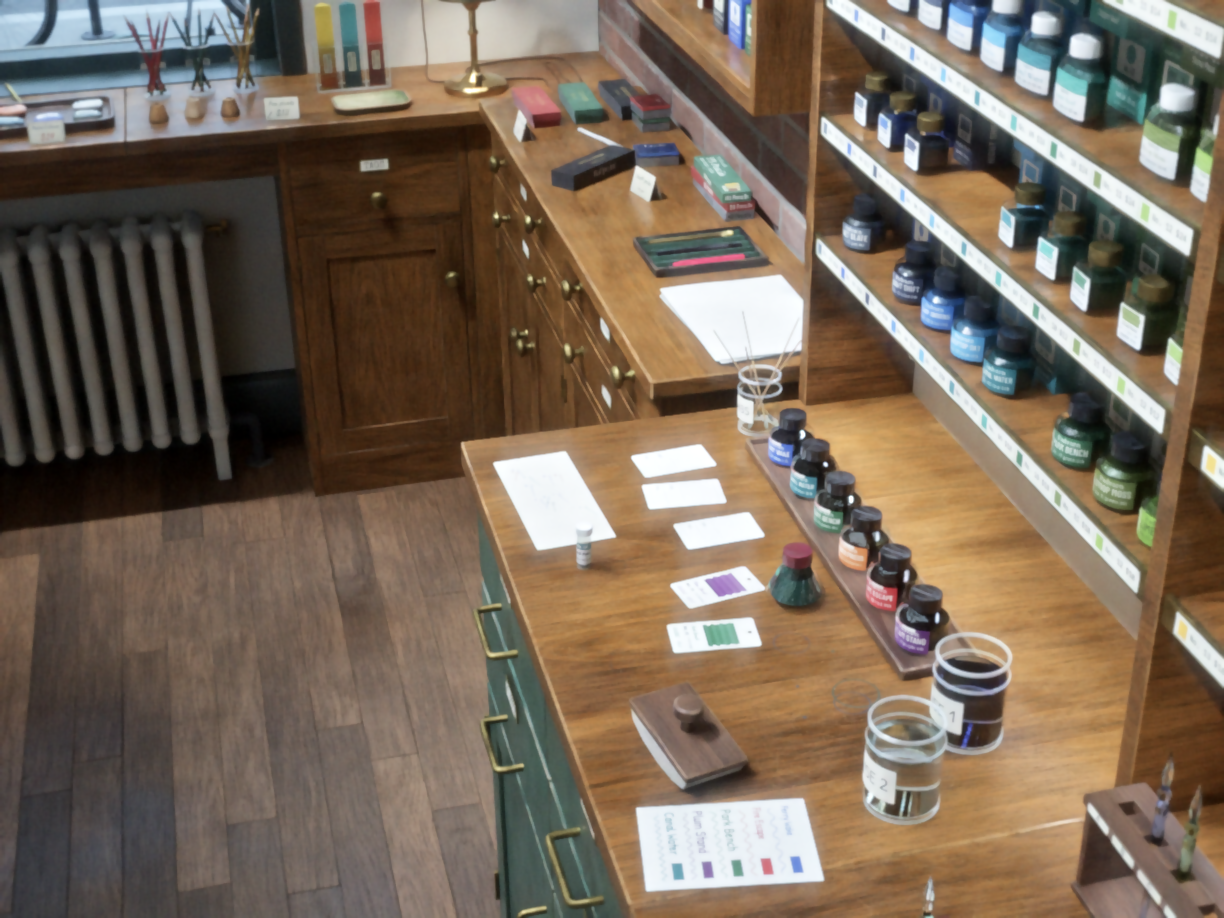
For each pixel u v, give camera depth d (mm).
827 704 1669
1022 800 1541
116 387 3760
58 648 3346
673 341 2399
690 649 1751
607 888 1611
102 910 2716
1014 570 1874
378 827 2879
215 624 3412
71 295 3639
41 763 3038
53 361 3693
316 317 3653
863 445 2127
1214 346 1299
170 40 3827
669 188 2939
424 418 3831
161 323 3929
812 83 2039
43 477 3943
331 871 2787
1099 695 1675
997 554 1902
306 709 3165
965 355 1787
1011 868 1465
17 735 3109
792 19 2124
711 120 3100
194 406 3830
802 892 1443
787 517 1978
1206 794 1522
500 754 2316
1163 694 1453
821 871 1465
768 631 1778
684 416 2201
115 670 3280
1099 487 1529
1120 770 1506
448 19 3770
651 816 1527
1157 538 1394
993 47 1645
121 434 3848
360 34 3738
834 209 2101
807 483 1987
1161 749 1483
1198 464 1327
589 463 2096
